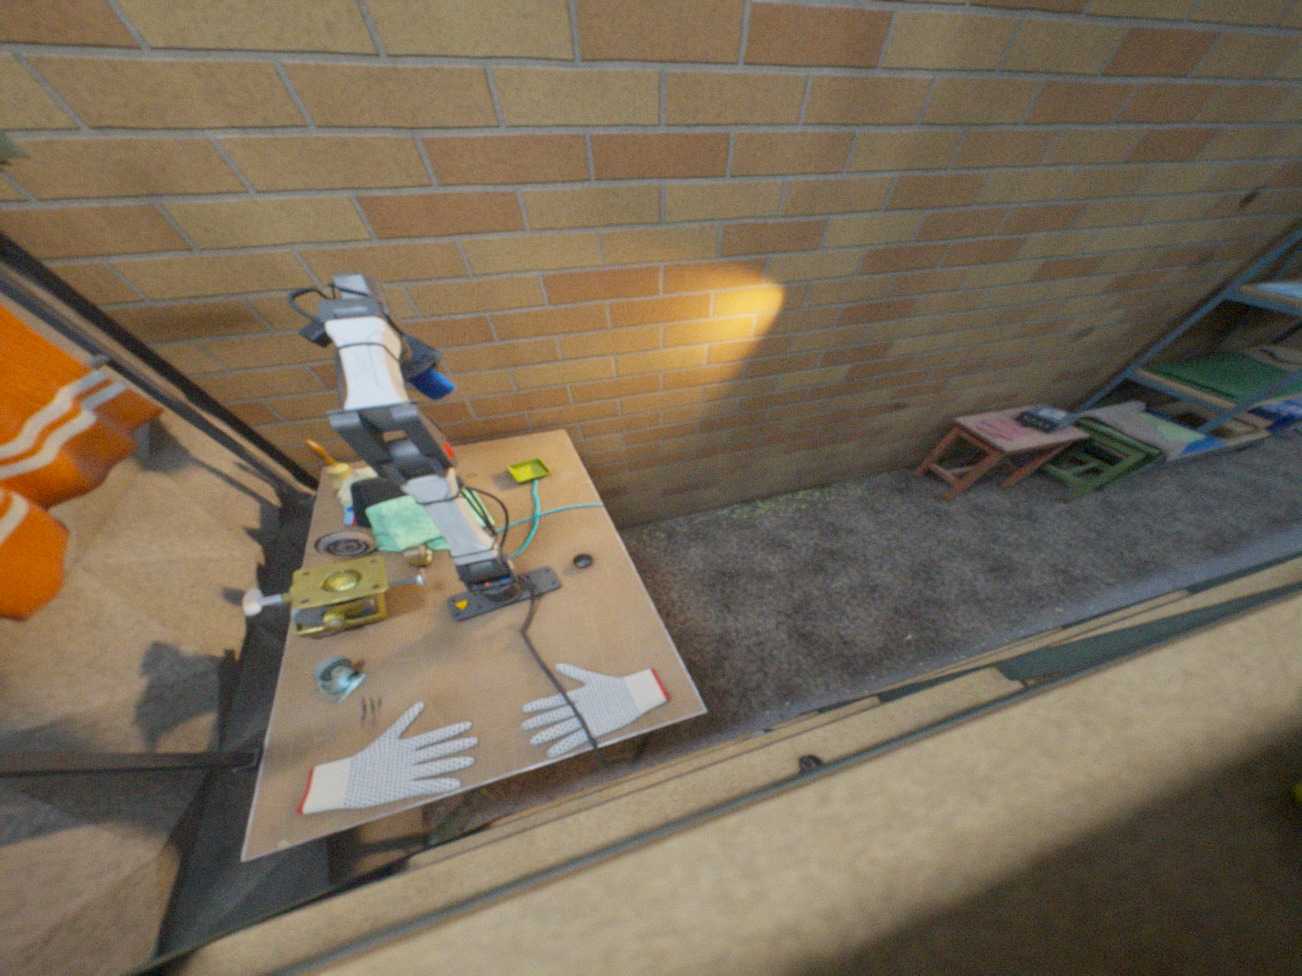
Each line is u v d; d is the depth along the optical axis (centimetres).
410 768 57.4
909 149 82.9
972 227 102.6
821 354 125.5
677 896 15.3
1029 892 15.4
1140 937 14.6
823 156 79.5
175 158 56.8
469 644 70.9
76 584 54.1
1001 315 134.0
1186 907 15.2
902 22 66.3
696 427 138.1
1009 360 157.5
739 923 14.8
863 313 116.3
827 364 130.1
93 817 45.7
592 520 92.1
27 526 29.9
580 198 74.0
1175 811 17.2
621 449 136.6
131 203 59.1
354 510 88.8
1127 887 15.5
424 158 63.8
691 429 138.2
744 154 75.5
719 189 79.2
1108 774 18.2
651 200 77.5
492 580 71.8
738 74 66.0
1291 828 16.8
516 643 71.1
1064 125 87.7
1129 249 125.0
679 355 110.4
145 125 53.7
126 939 45.0
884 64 70.2
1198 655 22.1
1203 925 14.8
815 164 80.3
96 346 59.4
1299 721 19.8
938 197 93.3
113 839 46.1
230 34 49.8
